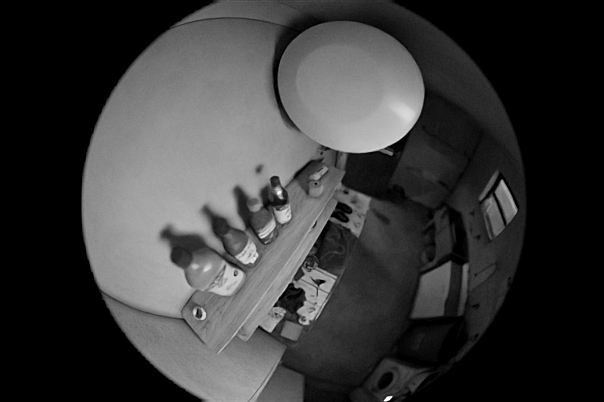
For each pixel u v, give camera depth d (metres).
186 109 0.193
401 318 1.254
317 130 0.409
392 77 0.180
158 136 0.162
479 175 0.983
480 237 0.778
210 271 0.272
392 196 2.688
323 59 0.214
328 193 0.742
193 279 0.234
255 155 0.484
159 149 0.179
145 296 0.156
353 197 1.678
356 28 0.113
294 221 0.629
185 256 0.213
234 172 0.430
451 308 0.654
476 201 1.043
